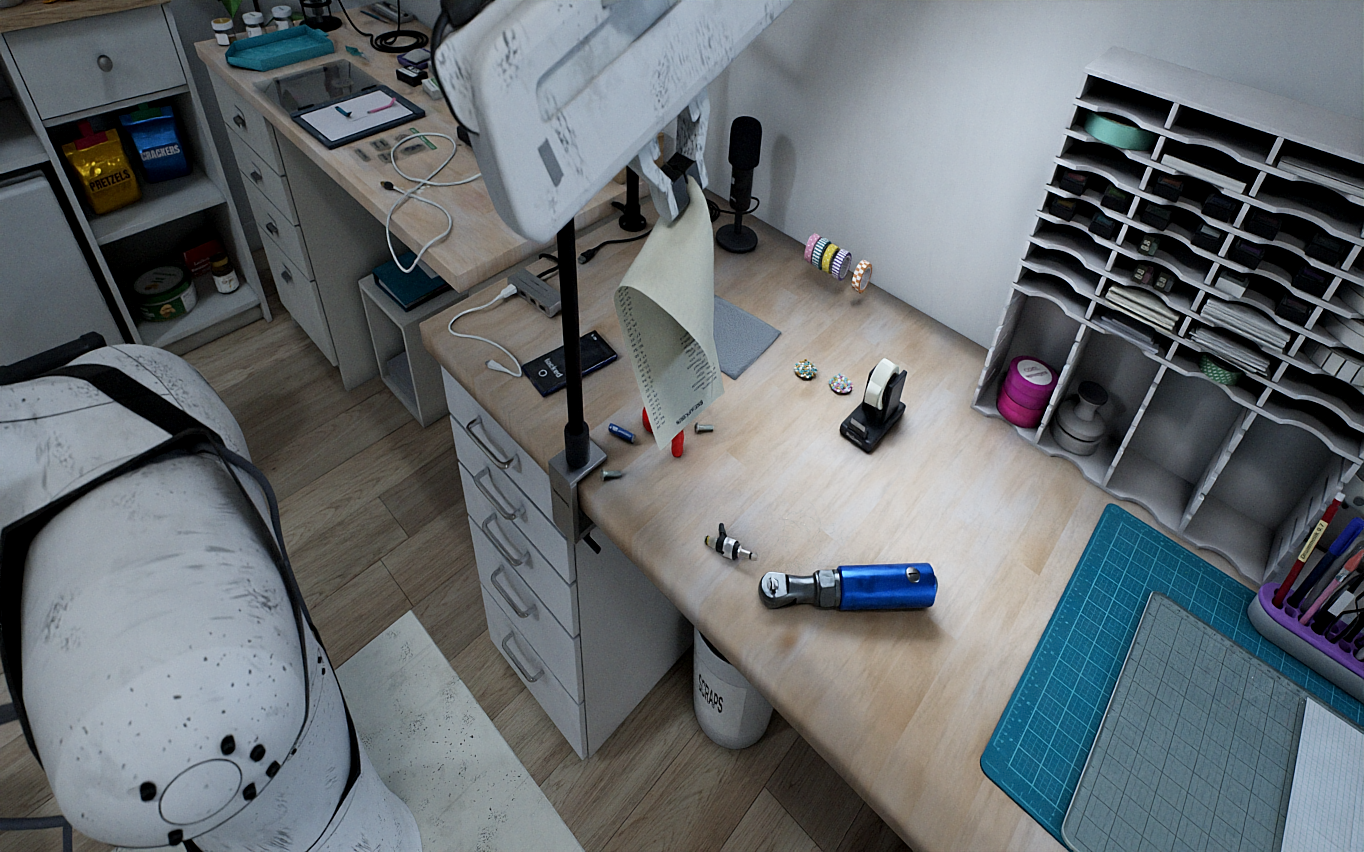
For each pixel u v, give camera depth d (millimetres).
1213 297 807
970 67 1041
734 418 1036
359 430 2121
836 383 1094
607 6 302
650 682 1559
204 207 2176
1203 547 914
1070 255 957
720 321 1192
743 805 1455
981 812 679
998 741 724
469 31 282
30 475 317
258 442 2067
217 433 365
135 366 378
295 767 413
